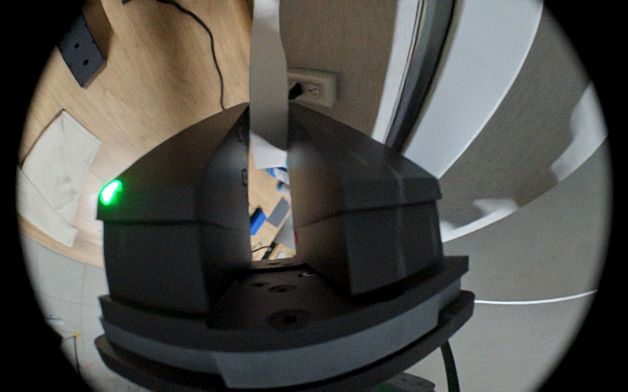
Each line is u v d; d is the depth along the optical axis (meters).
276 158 0.100
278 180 0.722
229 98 0.329
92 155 0.102
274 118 0.078
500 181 0.239
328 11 0.174
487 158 0.231
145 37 0.093
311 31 0.221
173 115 0.228
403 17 0.134
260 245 0.819
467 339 0.679
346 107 0.354
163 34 0.117
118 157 0.154
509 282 0.138
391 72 0.230
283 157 0.101
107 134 0.119
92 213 0.118
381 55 0.211
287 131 0.085
